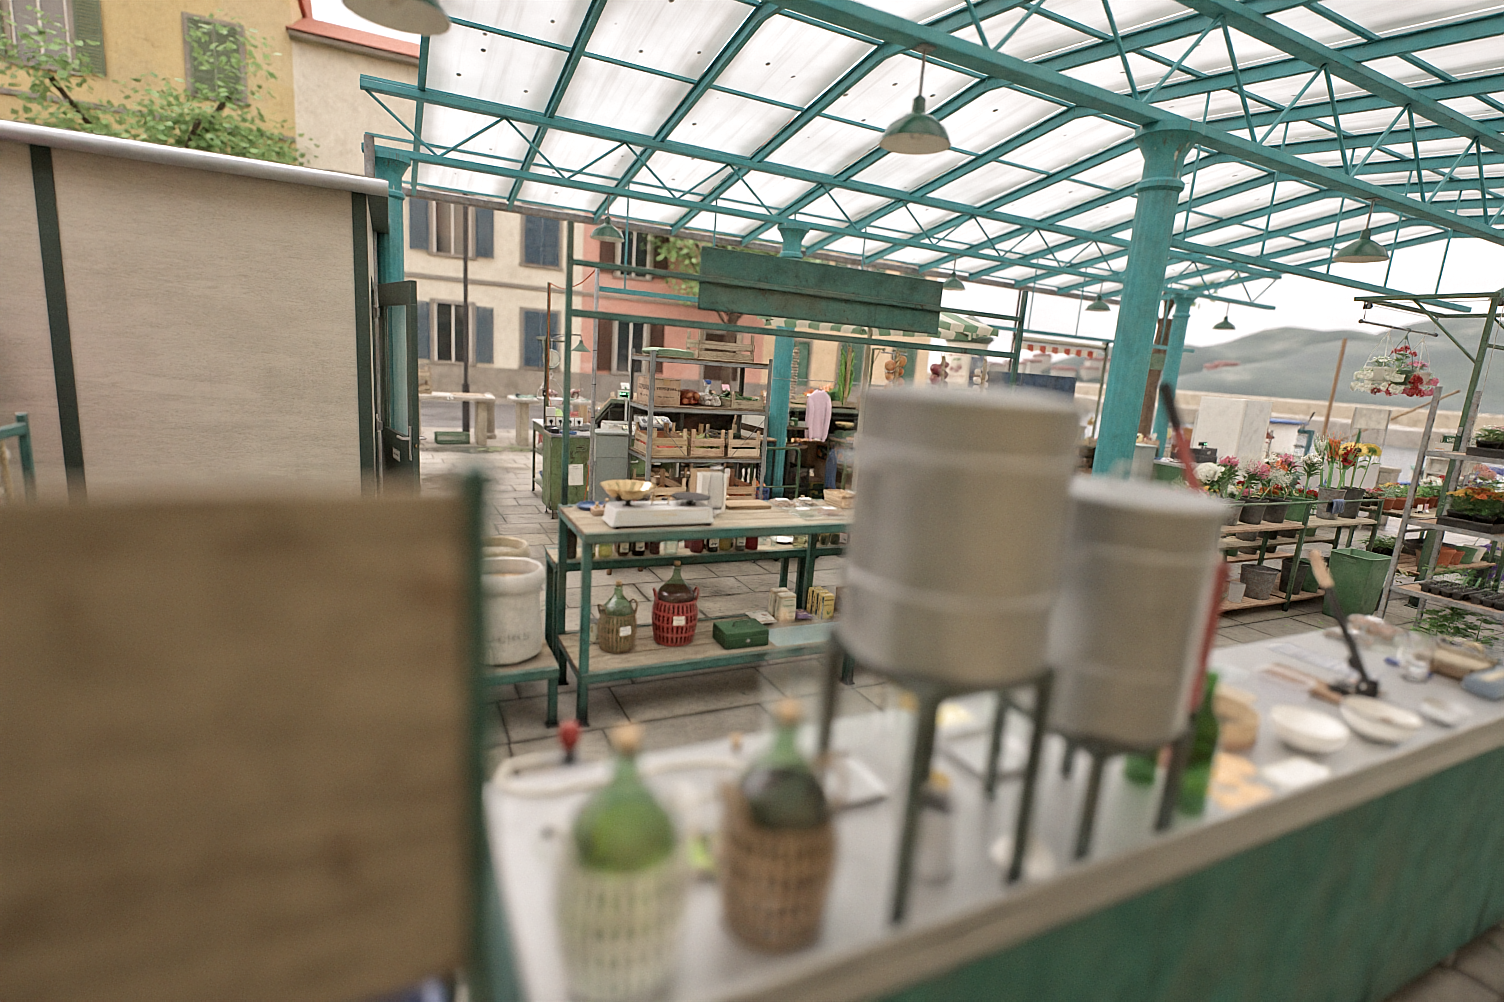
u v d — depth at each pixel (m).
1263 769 1.689
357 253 4.466
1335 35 4.716
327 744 0.621
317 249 4.381
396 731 0.645
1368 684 2.045
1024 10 4.909
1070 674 1.283
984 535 0.991
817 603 4.308
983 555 0.997
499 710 3.461
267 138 18.438
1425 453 4.311
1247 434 9.065
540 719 3.408
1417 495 6.906
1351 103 5.654
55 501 0.508
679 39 5.712
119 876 0.573
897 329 4.379
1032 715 1.163
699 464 9.276
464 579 0.644
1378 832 1.732
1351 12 4.387
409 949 0.692
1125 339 4.340
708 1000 0.904
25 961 0.556
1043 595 1.048
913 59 5.988
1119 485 1.301
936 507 0.999
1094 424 12.445
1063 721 1.300
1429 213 5.489
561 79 6.209
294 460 4.557
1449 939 2.145
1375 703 1.967
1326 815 1.585
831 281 4.112
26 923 0.551
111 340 4.044
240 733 0.590
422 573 0.627
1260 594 5.971
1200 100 6.244
